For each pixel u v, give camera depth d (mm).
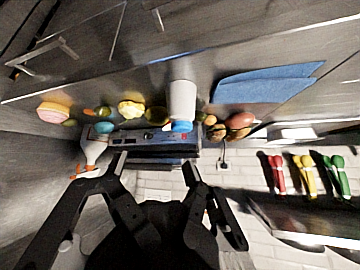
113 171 99
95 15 276
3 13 289
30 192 320
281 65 155
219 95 201
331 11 105
